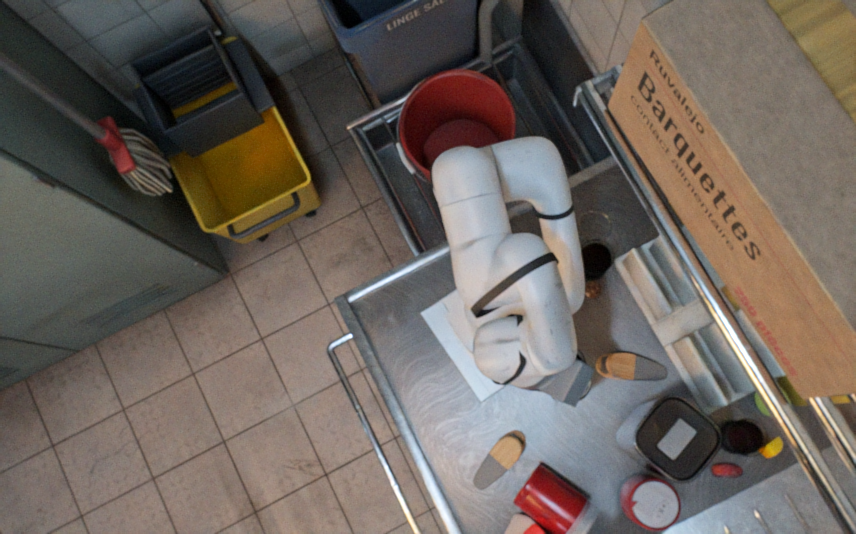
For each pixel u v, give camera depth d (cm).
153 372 242.9
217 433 238.6
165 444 239.0
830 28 70.8
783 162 69.3
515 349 100.3
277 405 238.8
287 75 256.8
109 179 183.2
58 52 196.7
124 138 177.4
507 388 146.4
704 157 74.8
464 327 139.9
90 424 241.5
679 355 142.6
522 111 241.5
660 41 72.0
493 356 101.0
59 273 186.4
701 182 78.3
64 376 244.5
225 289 246.0
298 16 233.1
